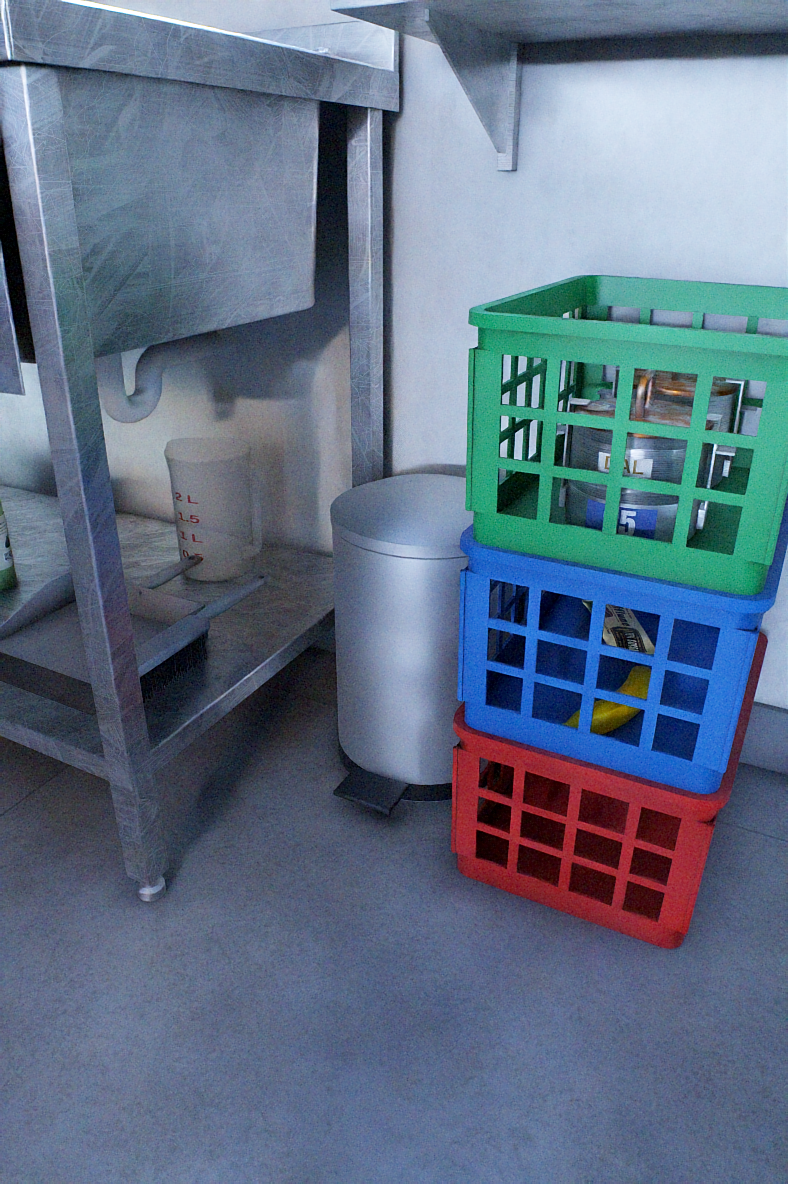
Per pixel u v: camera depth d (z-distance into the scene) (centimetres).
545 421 74.9
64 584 121.3
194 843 107.0
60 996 86.1
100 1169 70.2
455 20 85.4
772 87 90.2
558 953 91.6
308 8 110.3
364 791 110.7
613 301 104.1
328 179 118.5
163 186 80.4
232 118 86.5
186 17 118.7
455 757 95.1
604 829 89.5
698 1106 75.5
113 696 85.2
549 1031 82.9
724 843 107.0
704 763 80.9
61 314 69.3
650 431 71.0
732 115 93.0
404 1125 74.2
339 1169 70.6
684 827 84.6
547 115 102.1
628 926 93.2
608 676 101.5
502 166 105.0
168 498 157.0
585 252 106.4
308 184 101.2
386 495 108.2
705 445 77.4
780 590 111.2
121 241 77.4
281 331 131.8
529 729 89.0
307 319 128.8
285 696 137.9
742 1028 82.8
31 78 61.9
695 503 79.7
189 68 74.4
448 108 107.2
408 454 129.7
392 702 108.7
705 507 80.5
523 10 80.4
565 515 85.5
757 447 67.5
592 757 86.7
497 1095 76.8
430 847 106.7
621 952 91.7
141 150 76.7
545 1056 80.4
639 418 78.1
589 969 89.7
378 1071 79.1
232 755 123.7
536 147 104.2
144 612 119.0
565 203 105.2
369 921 95.8
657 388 90.6
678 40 92.6
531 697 87.3
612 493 74.7
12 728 96.9
